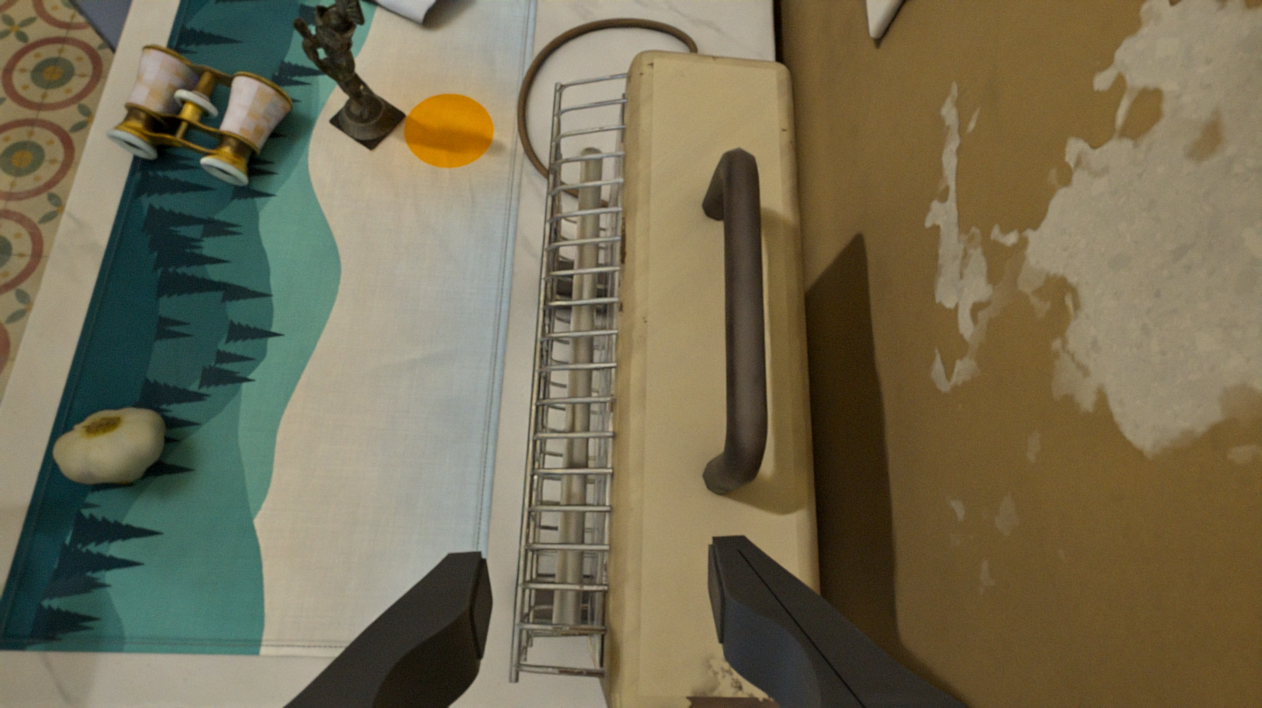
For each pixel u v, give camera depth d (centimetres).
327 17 37.5
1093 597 19.9
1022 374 23.6
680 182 25.0
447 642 14.4
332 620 37.3
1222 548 16.1
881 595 33.1
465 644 14.9
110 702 35.1
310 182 45.1
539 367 24.3
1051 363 22.2
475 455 40.8
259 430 39.9
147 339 40.9
